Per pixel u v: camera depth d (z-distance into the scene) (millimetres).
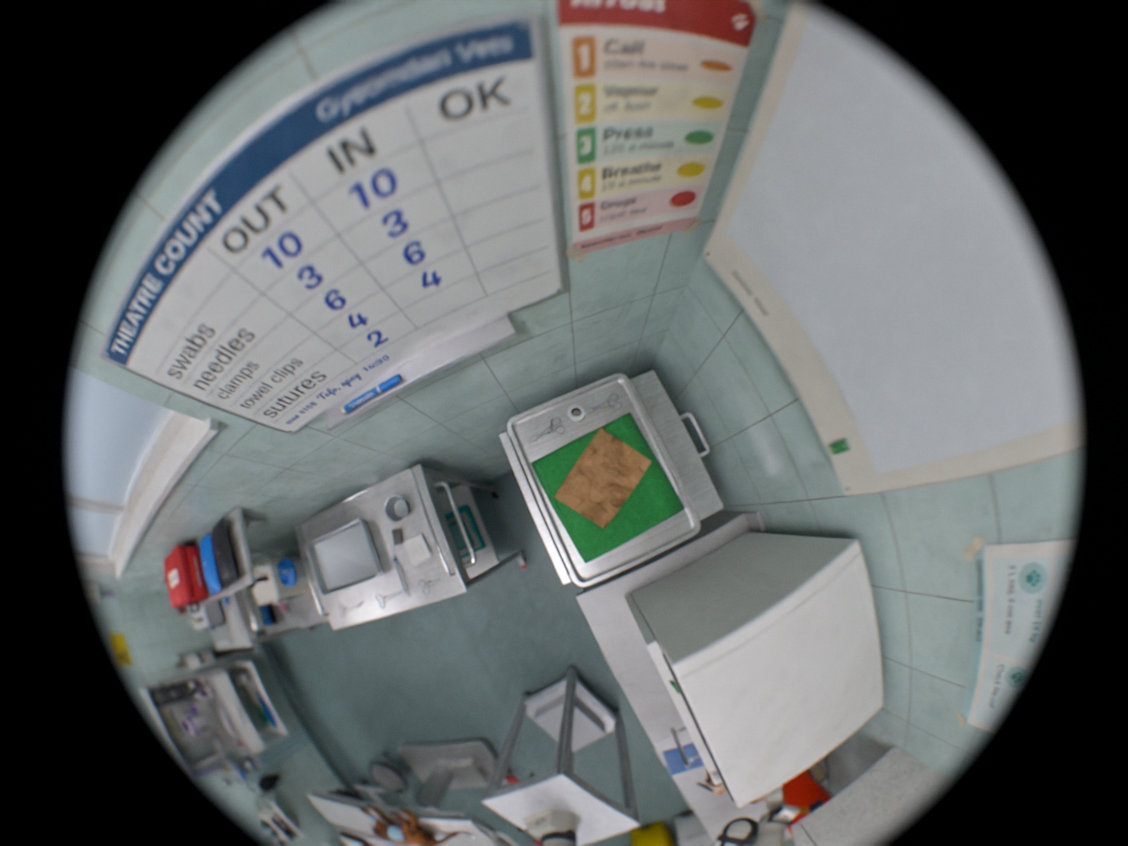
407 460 919
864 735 338
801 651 339
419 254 303
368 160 163
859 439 291
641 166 297
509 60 120
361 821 516
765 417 585
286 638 1532
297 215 167
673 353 875
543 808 591
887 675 308
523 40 102
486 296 430
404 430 732
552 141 235
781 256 289
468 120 171
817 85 87
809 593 361
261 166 97
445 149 192
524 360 690
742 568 565
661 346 930
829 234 207
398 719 1416
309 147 114
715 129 245
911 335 171
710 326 636
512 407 911
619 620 766
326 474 721
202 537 521
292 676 1449
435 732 1401
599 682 1488
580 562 755
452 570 827
